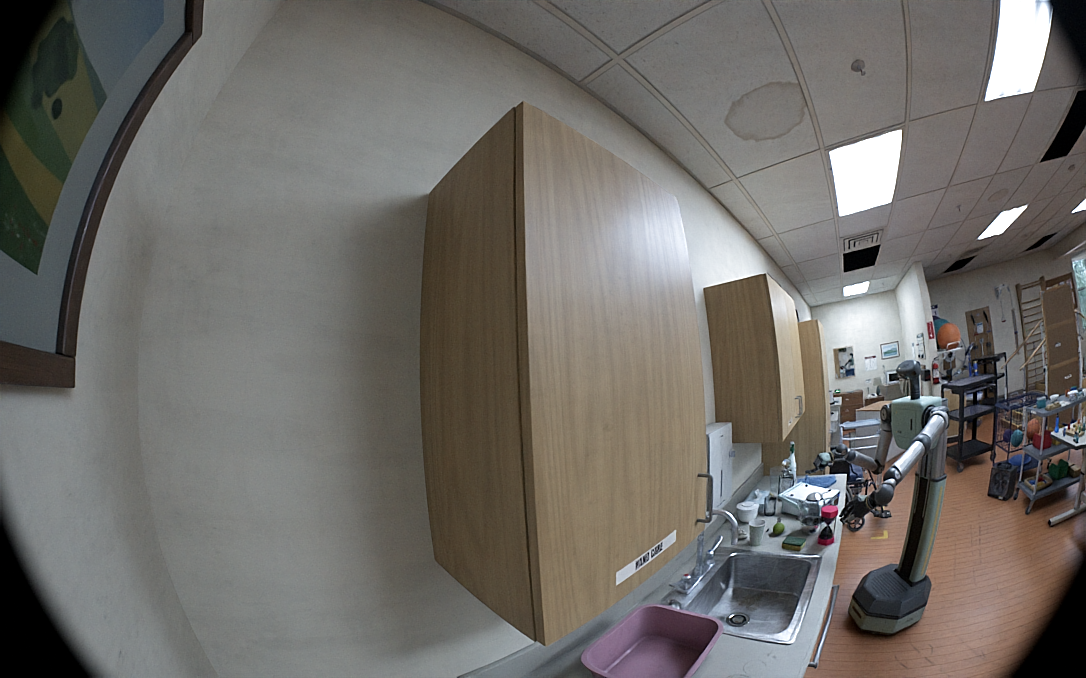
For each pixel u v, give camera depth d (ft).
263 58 1.366
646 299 1.815
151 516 0.651
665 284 2.002
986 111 1.670
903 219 6.608
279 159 1.512
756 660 1.460
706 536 4.055
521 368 1.230
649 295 1.845
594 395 1.402
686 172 5.874
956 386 6.272
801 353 6.167
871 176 5.011
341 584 1.305
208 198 1.191
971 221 5.457
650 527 1.524
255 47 1.304
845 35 2.176
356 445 1.627
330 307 1.675
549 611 1.020
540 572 1.043
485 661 1.677
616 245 1.713
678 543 1.693
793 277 13.217
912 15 1.281
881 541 4.803
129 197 0.593
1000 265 8.500
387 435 1.764
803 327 6.189
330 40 1.734
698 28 2.790
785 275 12.840
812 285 14.720
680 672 1.599
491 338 1.390
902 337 15.221
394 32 2.144
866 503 2.364
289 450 1.362
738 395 4.542
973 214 5.014
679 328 2.030
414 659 1.373
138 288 0.811
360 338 1.770
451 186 1.921
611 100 4.163
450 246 1.806
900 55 1.988
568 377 1.320
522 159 1.377
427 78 2.338
